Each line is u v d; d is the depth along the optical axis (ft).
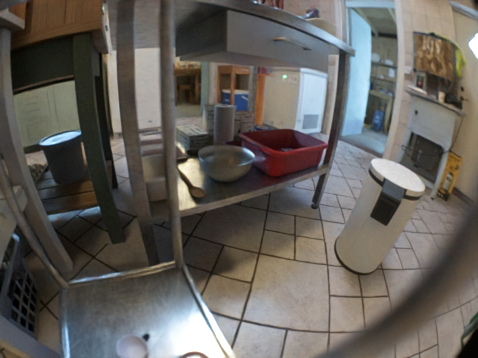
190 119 9.871
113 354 0.843
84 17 1.323
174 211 1.353
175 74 13.106
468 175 2.011
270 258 2.369
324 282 1.887
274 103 8.150
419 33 2.211
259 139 3.275
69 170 2.604
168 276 1.556
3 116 1.087
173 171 1.223
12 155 1.247
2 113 1.073
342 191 3.773
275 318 1.580
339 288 1.749
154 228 2.919
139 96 6.625
